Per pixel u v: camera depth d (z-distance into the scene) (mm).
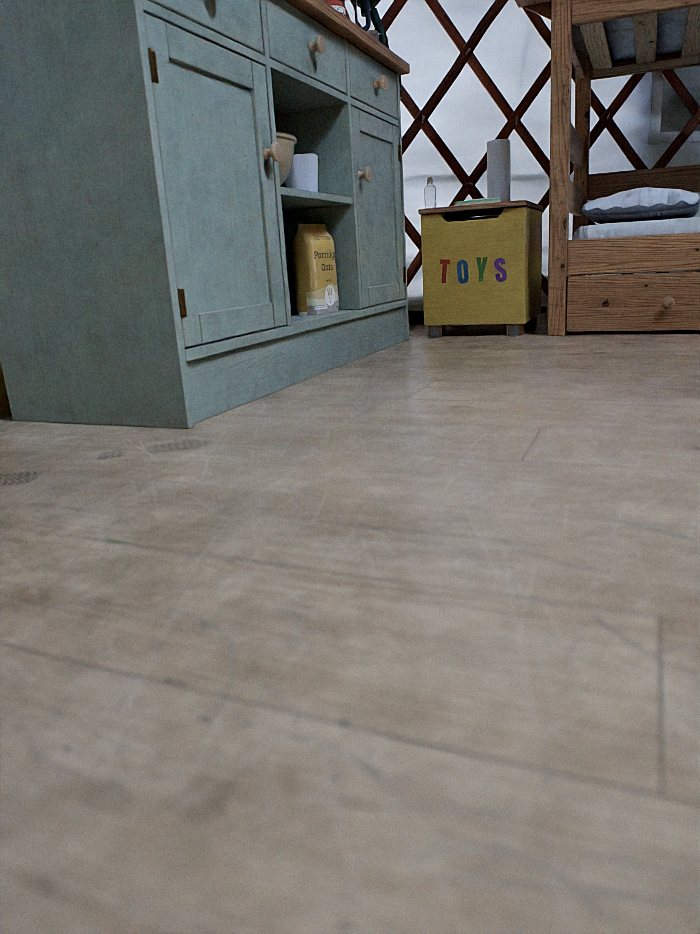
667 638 473
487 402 1268
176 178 1133
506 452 943
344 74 1710
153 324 1170
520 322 2230
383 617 528
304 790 357
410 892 294
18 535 747
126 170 1101
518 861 306
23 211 1212
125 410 1252
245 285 1365
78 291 1215
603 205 2167
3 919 291
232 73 1261
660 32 2176
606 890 288
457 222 2216
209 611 554
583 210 2192
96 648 508
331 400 1377
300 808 345
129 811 349
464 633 498
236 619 539
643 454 895
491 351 1927
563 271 2117
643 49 2298
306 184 1744
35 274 1243
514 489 794
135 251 1141
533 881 295
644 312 2076
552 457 907
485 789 350
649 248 2017
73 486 913
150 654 496
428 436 1053
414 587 573
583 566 590
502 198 2367
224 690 448
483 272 2230
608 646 469
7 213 1228
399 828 329
